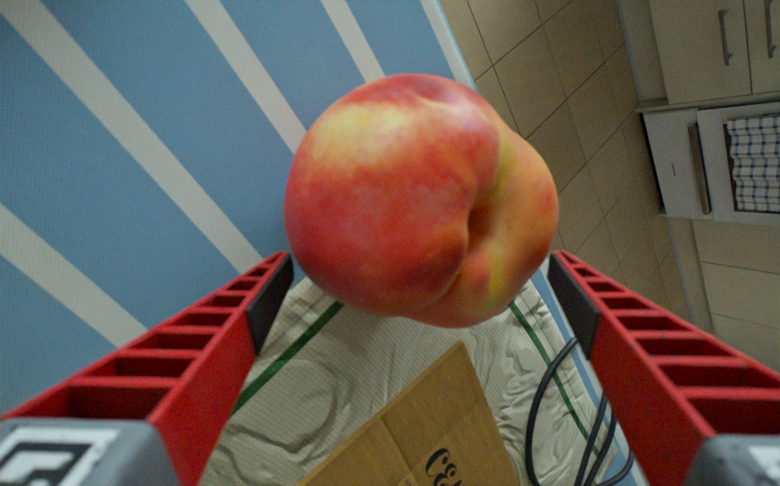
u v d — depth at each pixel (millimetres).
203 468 84
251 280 120
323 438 185
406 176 102
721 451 61
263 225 157
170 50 132
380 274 106
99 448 64
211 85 140
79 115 122
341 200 105
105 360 85
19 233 118
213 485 160
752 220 1813
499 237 126
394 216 102
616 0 1701
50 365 127
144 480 66
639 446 82
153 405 80
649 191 2088
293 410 175
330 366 182
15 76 113
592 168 1783
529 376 265
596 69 1698
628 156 1931
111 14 123
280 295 128
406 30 179
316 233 111
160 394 78
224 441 160
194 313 103
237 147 148
